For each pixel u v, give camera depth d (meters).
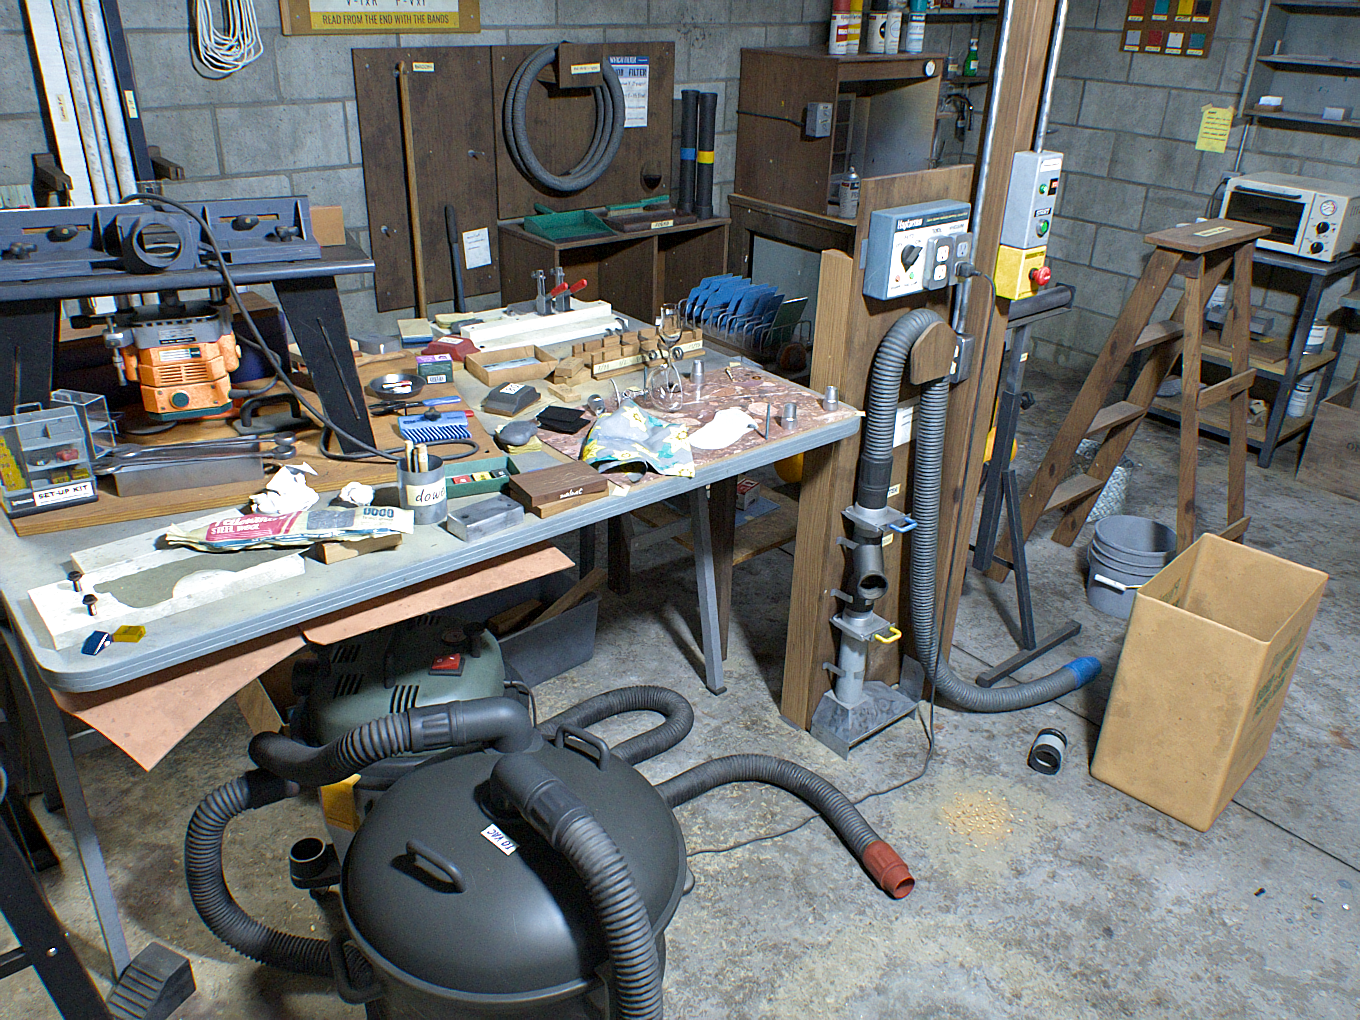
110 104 2.893
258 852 2.309
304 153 3.381
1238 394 3.023
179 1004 1.966
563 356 2.472
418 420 2.002
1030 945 2.149
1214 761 2.367
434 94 3.561
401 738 1.619
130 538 1.606
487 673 2.004
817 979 2.062
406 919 1.443
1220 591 2.659
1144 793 2.516
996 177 2.269
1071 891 2.279
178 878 2.238
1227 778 2.414
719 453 1.999
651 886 1.522
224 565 1.541
